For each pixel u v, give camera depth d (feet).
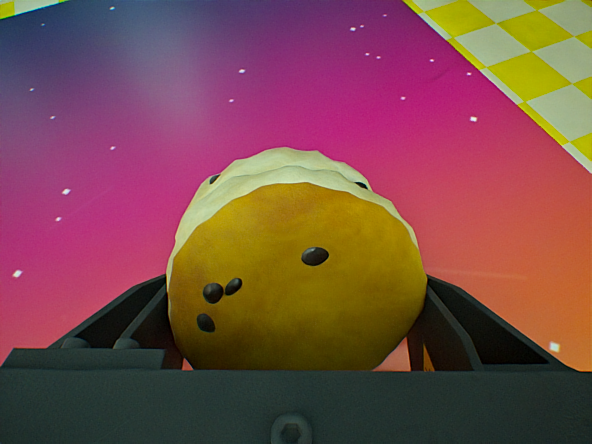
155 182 0.778
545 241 0.663
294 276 0.281
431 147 0.786
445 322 0.287
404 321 0.323
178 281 0.276
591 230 0.669
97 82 0.955
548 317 0.595
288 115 0.857
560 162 0.749
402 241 0.289
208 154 0.809
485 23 1.004
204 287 0.276
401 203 0.719
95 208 0.752
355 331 0.315
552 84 0.871
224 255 0.267
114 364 0.175
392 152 0.785
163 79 0.946
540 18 1.003
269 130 0.836
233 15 1.076
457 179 0.741
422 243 0.674
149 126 0.863
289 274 0.280
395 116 0.837
